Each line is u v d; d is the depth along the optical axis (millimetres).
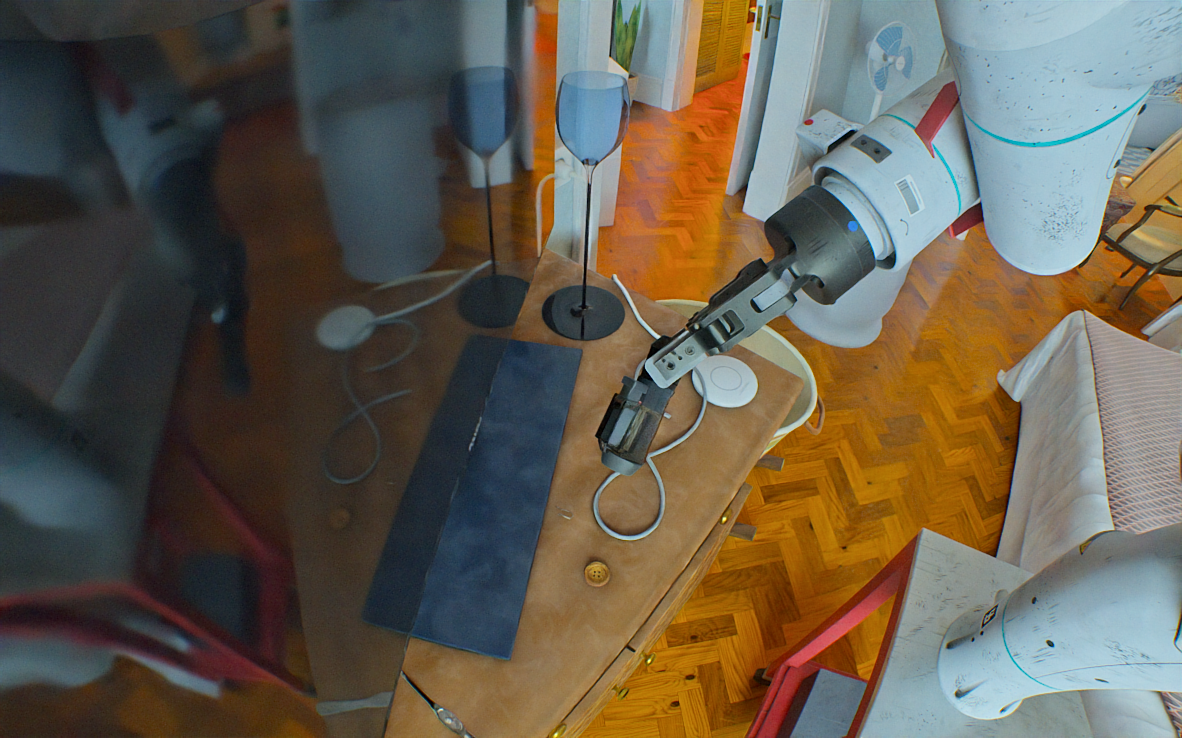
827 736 856
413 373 430
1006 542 1374
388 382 385
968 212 362
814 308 2037
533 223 777
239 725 196
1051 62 182
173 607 161
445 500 555
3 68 94
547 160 796
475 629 556
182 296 167
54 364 110
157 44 122
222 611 198
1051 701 474
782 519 1566
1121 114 197
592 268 1334
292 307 251
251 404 226
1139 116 5659
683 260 2379
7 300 98
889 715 488
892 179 319
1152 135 5686
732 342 343
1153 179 3549
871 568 1451
